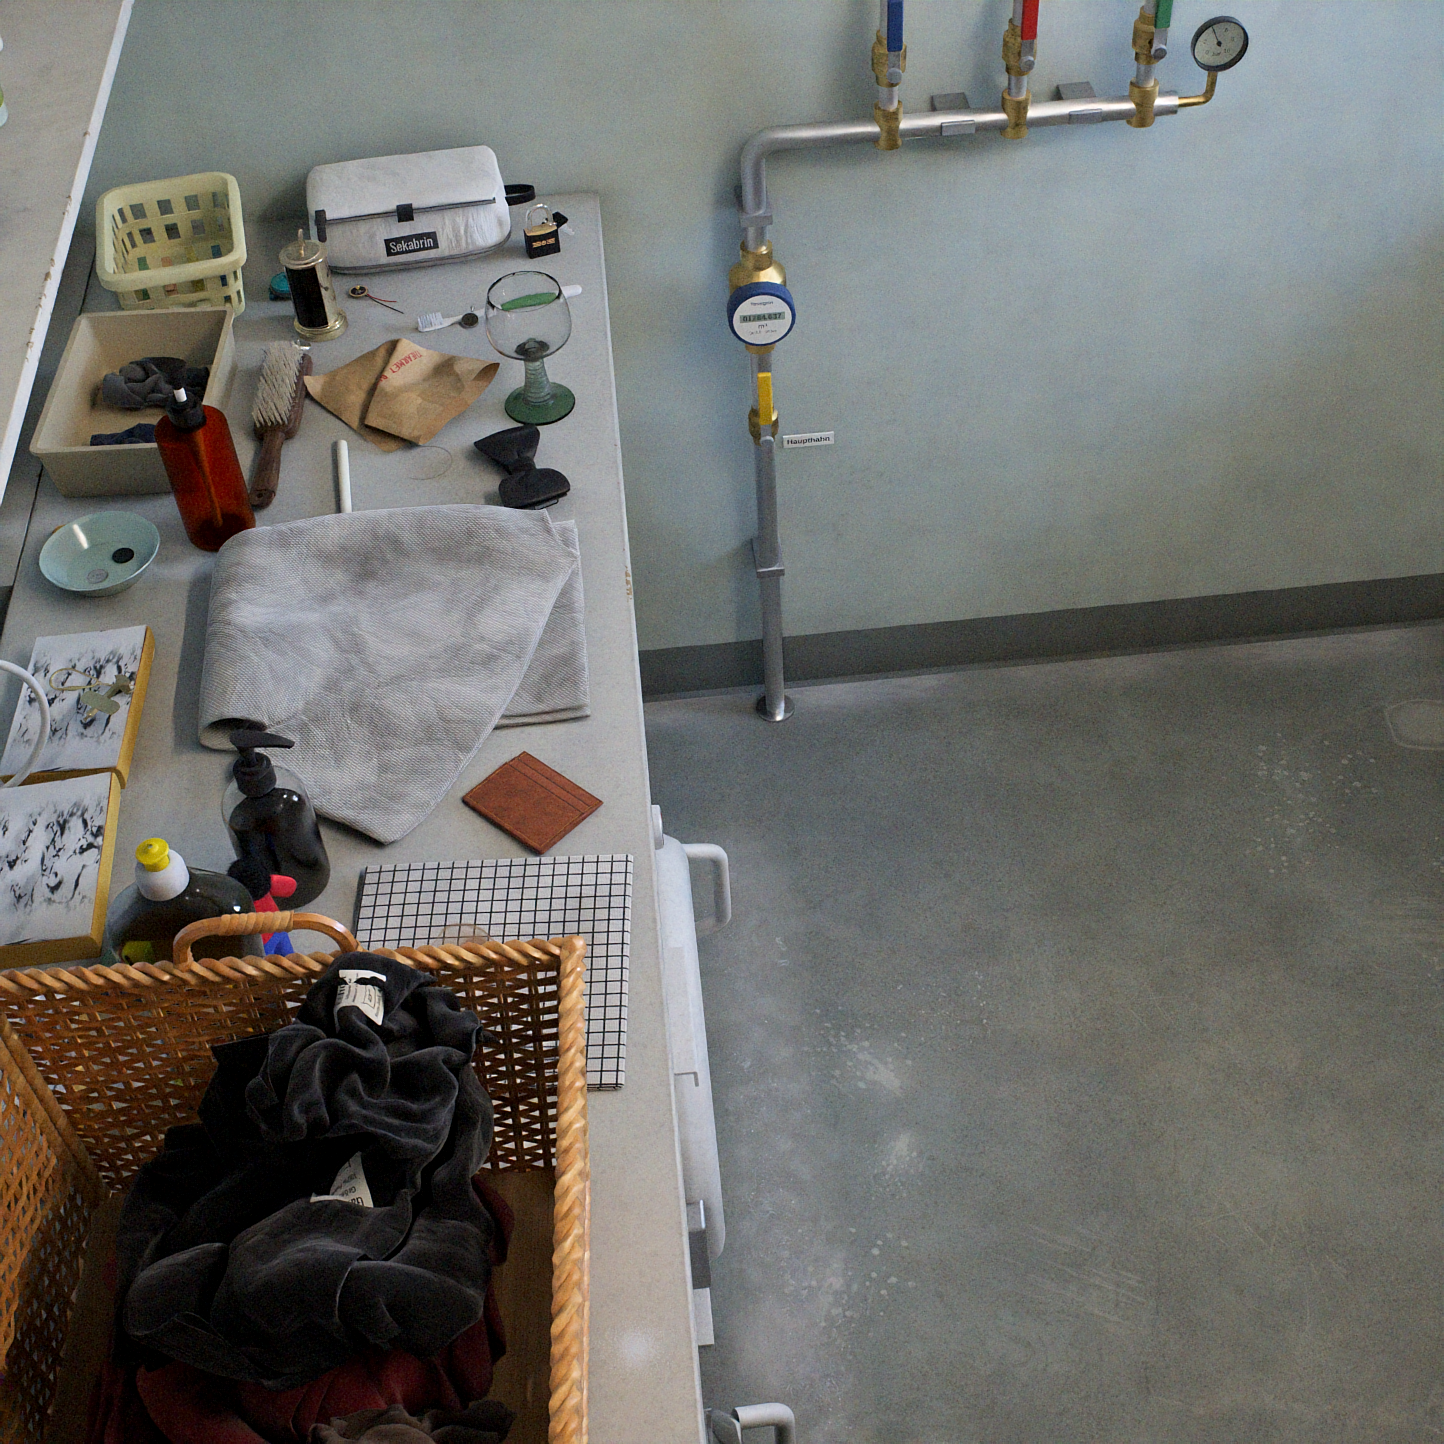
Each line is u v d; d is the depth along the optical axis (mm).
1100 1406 2175
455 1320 1092
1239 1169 2374
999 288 2501
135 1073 1301
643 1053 1473
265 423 2014
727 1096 2479
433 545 1840
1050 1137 2417
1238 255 2499
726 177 2346
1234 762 2838
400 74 2210
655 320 2486
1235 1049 2495
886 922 2661
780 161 2337
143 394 2056
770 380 2451
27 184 1486
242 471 1989
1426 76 2337
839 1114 2453
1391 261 2528
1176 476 2763
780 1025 2551
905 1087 2476
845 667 2982
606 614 1815
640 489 2687
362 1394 1130
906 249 2444
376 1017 1190
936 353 2566
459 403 2049
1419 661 2965
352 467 1986
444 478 1967
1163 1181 2367
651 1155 1411
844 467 2693
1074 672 2980
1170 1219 2332
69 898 1565
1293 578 2934
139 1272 1186
